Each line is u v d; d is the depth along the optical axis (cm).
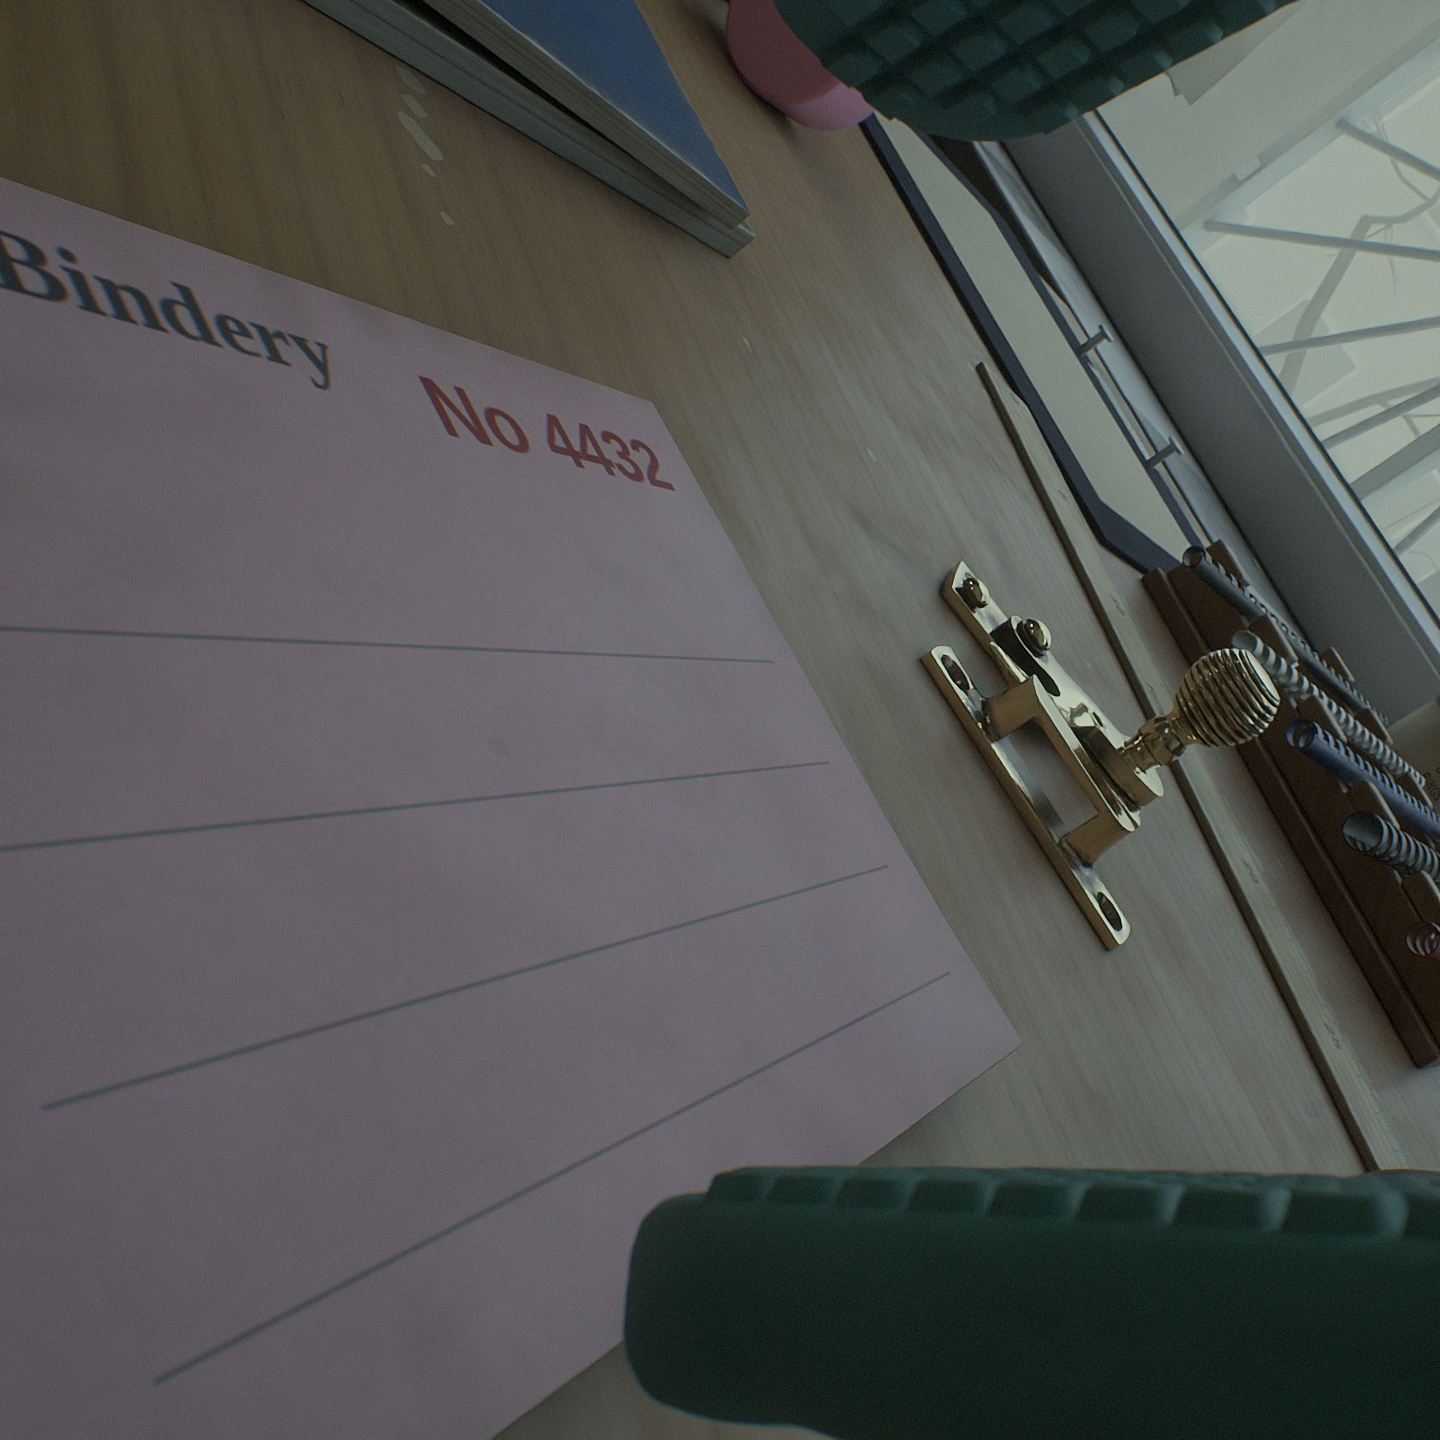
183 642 9.9
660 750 14.6
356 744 10.8
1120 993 24.8
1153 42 7.7
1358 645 92.8
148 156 14.5
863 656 23.5
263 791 9.8
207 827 9.2
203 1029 8.4
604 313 22.5
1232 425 100.9
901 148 60.8
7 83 13.2
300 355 13.1
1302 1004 34.3
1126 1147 21.2
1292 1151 28.0
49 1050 7.5
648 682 15.1
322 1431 7.6
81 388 10.5
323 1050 9.0
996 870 23.1
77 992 7.8
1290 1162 27.5
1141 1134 22.0
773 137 41.2
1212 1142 24.4
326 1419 7.7
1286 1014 33.7
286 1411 7.5
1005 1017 17.7
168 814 9.0
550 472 16.0
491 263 20.0
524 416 16.2
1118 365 92.5
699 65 38.4
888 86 8.0
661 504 18.0
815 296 34.7
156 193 14.2
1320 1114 31.2
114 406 10.7
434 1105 9.5
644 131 25.0
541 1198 9.8
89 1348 6.9
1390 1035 42.8
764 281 31.5
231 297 12.7
